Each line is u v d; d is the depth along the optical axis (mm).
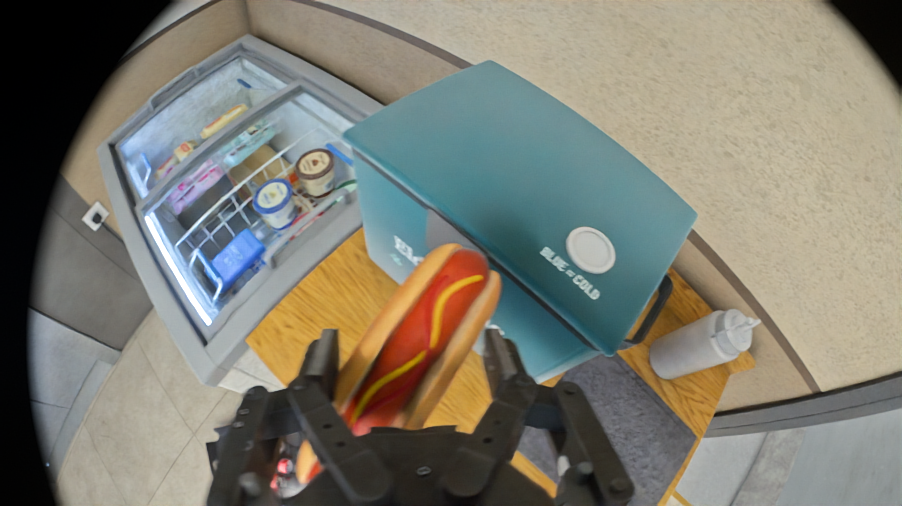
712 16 213
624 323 269
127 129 478
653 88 336
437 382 161
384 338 154
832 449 1119
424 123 280
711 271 491
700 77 285
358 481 88
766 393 575
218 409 1105
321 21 518
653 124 378
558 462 140
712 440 1561
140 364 1031
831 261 320
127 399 971
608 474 111
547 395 148
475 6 362
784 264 383
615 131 424
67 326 625
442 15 400
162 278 435
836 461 1049
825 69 169
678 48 272
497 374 155
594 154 315
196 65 561
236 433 98
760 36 196
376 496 85
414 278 160
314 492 90
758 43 204
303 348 424
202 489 998
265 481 94
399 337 158
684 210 325
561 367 340
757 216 369
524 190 282
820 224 302
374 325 158
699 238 465
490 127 295
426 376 170
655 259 295
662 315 564
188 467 1003
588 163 309
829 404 447
